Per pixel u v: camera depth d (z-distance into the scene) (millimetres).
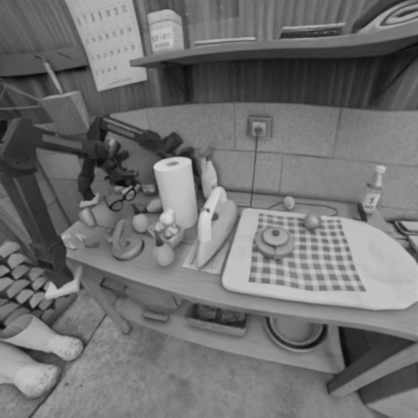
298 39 412
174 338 1085
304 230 635
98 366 939
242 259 551
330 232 616
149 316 1019
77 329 1107
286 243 544
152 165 983
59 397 850
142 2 600
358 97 597
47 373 885
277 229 575
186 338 948
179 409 792
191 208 707
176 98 766
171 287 517
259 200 865
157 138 765
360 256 518
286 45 425
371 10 401
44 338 931
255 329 976
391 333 382
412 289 414
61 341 978
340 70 566
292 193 868
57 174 1245
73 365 945
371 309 413
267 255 540
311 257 536
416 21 355
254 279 491
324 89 609
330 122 665
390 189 723
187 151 757
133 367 937
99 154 588
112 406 810
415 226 711
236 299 480
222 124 784
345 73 571
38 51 798
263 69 636
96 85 805
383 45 405
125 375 905
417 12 362
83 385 876
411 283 427
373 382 730
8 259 887
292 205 776
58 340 973
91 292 834
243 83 680
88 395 845
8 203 1094
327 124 672
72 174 1195
